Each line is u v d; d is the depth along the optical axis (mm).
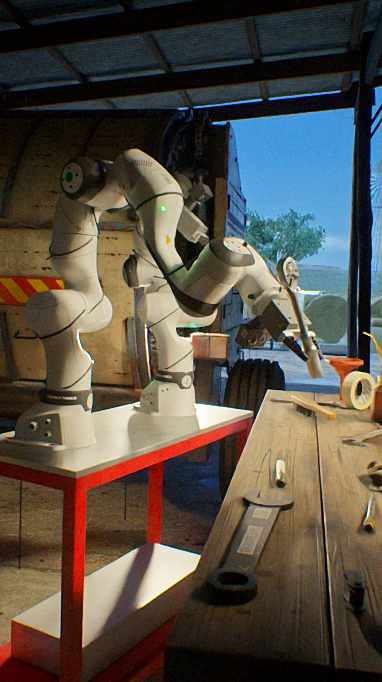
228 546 890
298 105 9372
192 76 8065
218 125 3594
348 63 7696
